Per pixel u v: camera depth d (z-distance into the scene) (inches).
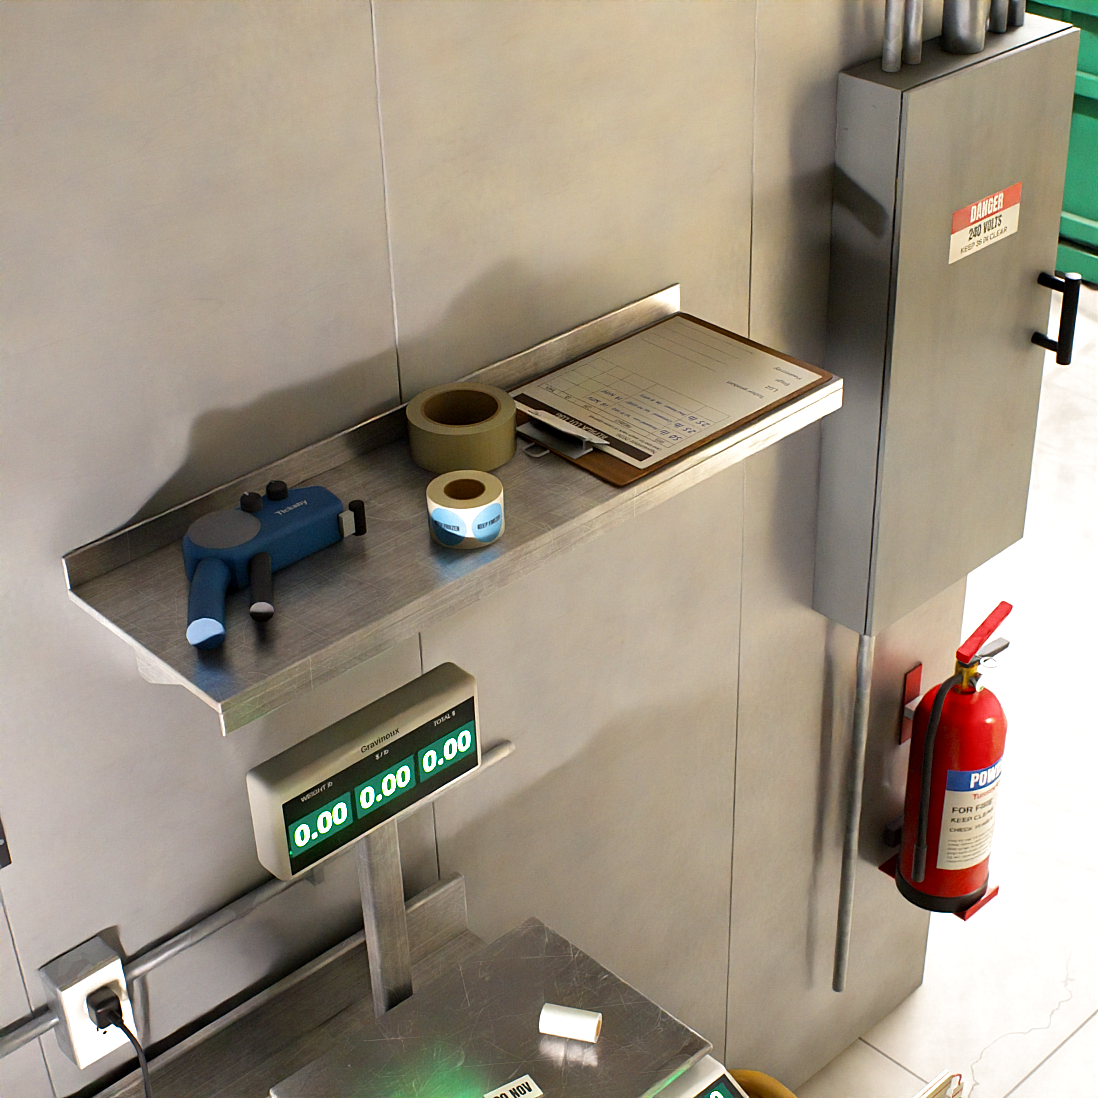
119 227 65.01
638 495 74.66
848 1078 128.97
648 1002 79.51
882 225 90.93
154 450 69.78
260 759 79.84
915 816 117.38
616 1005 79.42
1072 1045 130.64
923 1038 131.80
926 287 93.69
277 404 73.09
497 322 79.79
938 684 115.68
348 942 86.76
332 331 73.62
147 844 77.11
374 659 82.42
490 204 76.89
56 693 70.85
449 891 90.09
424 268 75.72
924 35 92.93
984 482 105.23
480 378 80.02
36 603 68.63
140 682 73.57
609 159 80.72
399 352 76.54
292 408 73.70
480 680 87.98
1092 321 226.36
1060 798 153.04
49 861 73.73
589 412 79.09
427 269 75.86
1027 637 172.06
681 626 97.58
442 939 91.16
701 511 94.99
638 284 85.11
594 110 78.96
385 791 74.02
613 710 96.23
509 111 75.65
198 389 70.13
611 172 81.11
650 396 80.13
